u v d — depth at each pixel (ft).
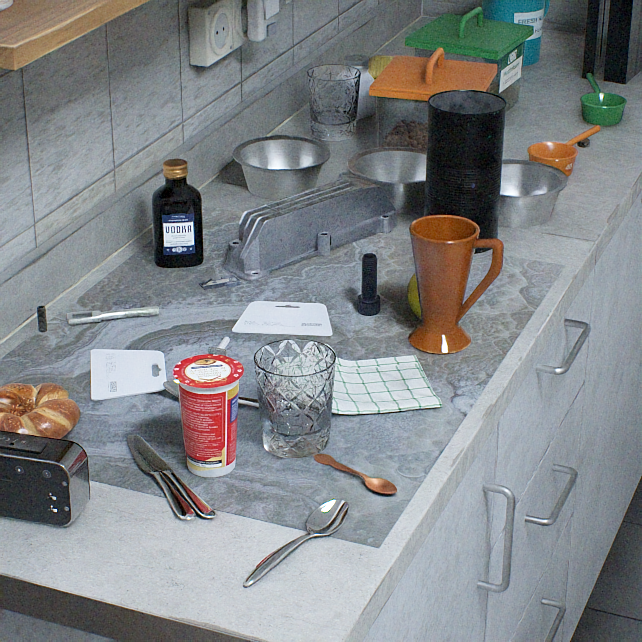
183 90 7.415
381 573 4.816
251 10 7.546
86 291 6.575
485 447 6.028
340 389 5.792
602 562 9.285
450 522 5.723
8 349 6.115
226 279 6.643
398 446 5.476
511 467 6.519
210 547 4.935
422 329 6.127
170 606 4.665
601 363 8.083
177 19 7.233
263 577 4.795
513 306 6.461
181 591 4.731
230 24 7.508
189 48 7.383
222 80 7.795
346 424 5.609
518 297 6.537
